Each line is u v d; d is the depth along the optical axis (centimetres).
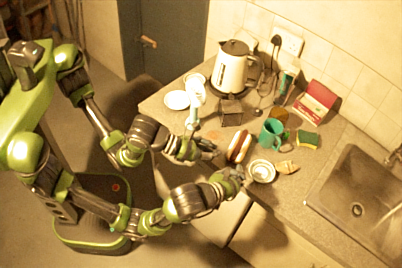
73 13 248.7
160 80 252.3
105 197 154.5
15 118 67.0
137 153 85.4
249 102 118.2
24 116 69.1
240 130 108.2
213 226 145.8
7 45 71.4
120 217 85.3
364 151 105.7
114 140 102.5
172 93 116.1
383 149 106.8
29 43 63.6
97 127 102.3
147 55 242.8
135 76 257.4
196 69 129.5
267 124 103.1
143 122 72.3
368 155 104.8
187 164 121.4
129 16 205.8
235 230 148.6
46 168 73.2
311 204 89.1
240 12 124.5
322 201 108.9
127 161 90.9
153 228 79.9
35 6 255.1
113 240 138.7
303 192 92.4
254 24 123.6
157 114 110.4
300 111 115.1
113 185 159.8
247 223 116.9
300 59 117.6
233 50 103.9
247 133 101.6
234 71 108.4
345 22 91.6
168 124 107.6
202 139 85.8
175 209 65.9
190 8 173.6
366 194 111.3
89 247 139.2
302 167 99.1
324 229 83.5
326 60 108.0
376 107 101.4
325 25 99.1
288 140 106.7
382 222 101.9
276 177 95.8
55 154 117.4
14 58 63.5
